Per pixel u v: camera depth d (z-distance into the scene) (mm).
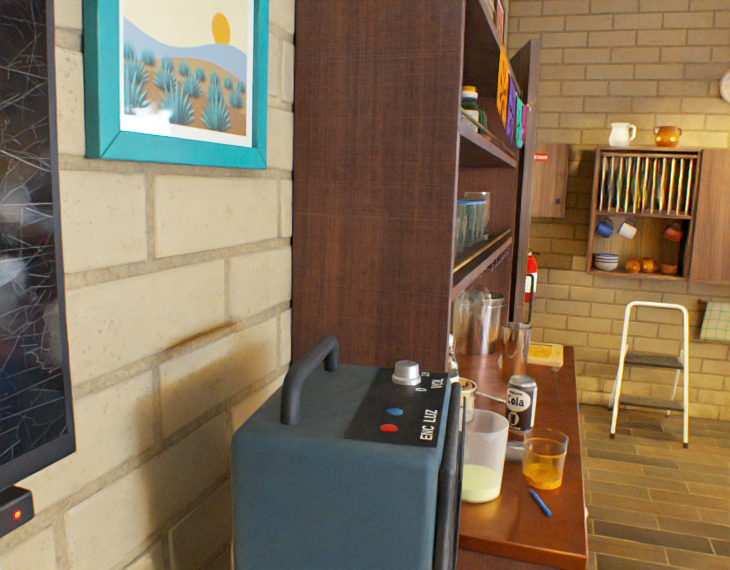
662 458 3191
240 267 791
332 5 855
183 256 672
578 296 3927
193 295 692
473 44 1264
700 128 3533
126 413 593
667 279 3476
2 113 344
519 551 875
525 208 2198
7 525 354
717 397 3733
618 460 3166
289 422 546
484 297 2025
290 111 901
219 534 789
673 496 2775
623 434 3519
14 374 369
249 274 816
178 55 609
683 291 3707
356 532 517
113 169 552
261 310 859
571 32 3690
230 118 718
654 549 2343
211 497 763
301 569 534
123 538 598
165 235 631
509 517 949
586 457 3200
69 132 492
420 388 658
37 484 487
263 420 555
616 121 3684
